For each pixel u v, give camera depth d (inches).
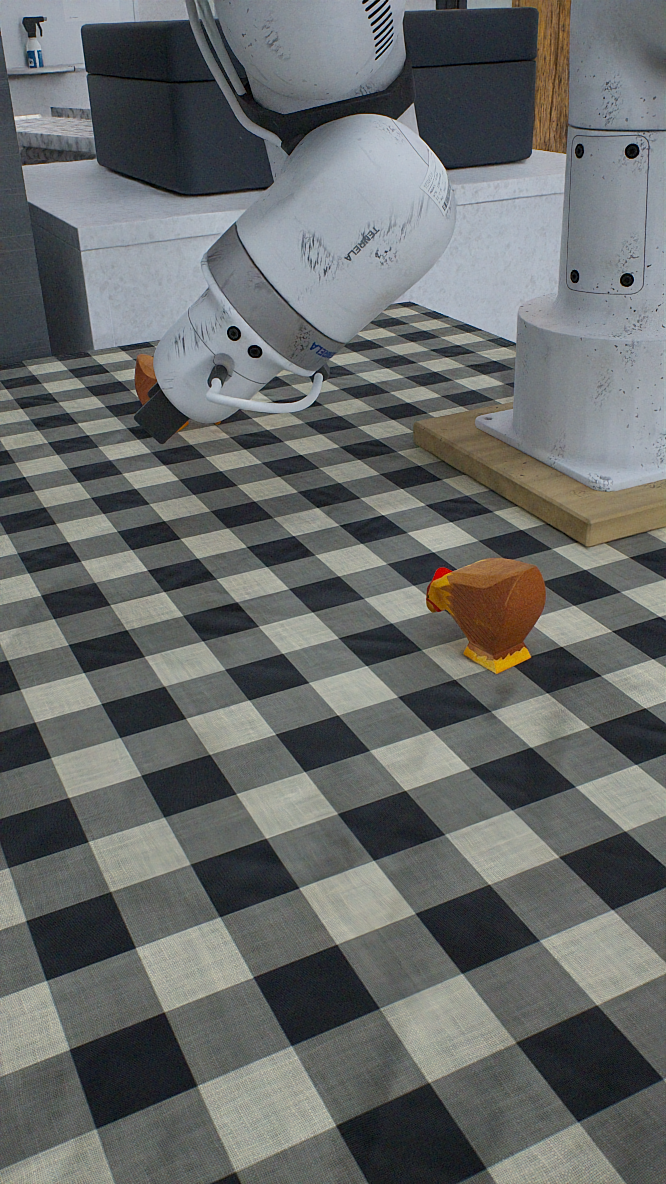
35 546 23.10
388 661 18.56
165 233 38.94
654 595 20.28
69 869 14.29
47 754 16.55
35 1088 11.38
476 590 17.62
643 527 22.50
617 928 13.06
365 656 18.73
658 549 21.96
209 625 19.86
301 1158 10.58
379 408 30.26
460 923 13.22
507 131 47.23
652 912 13.27
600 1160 10.46
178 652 19.06
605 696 17.40
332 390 31.83
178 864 14.30
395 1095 11.16
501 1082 11.25
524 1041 11.68
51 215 40.48
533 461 24.71
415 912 13.40
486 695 17.54
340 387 32.06
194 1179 10.43
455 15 44.10
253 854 14.42
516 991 12.28
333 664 18.53
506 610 17.28
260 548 22.63
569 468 23.77
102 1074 11.50
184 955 12.92
